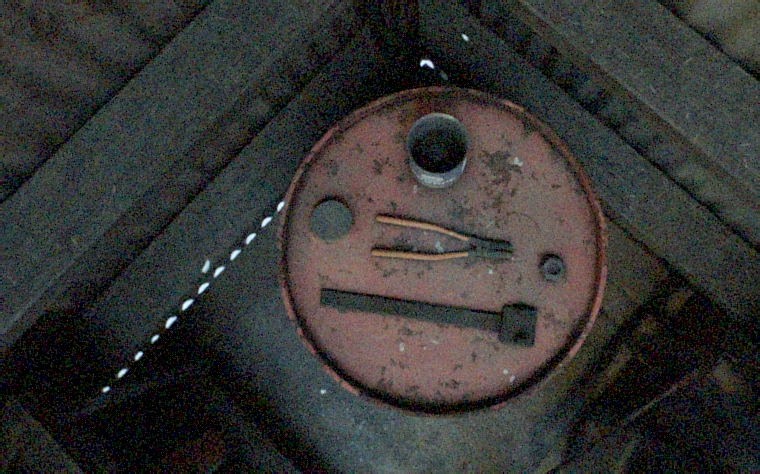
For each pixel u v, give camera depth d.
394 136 0.952
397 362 0.890
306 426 1.690
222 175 1.233
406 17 1.130
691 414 1.690
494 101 0.944
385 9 1.066
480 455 1.674
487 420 1.691
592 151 1.238
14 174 0.782
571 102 1.257
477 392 0.881
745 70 0.823
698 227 1.209
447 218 0.927
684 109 0.785
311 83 1.268
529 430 1.685
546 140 0.949
